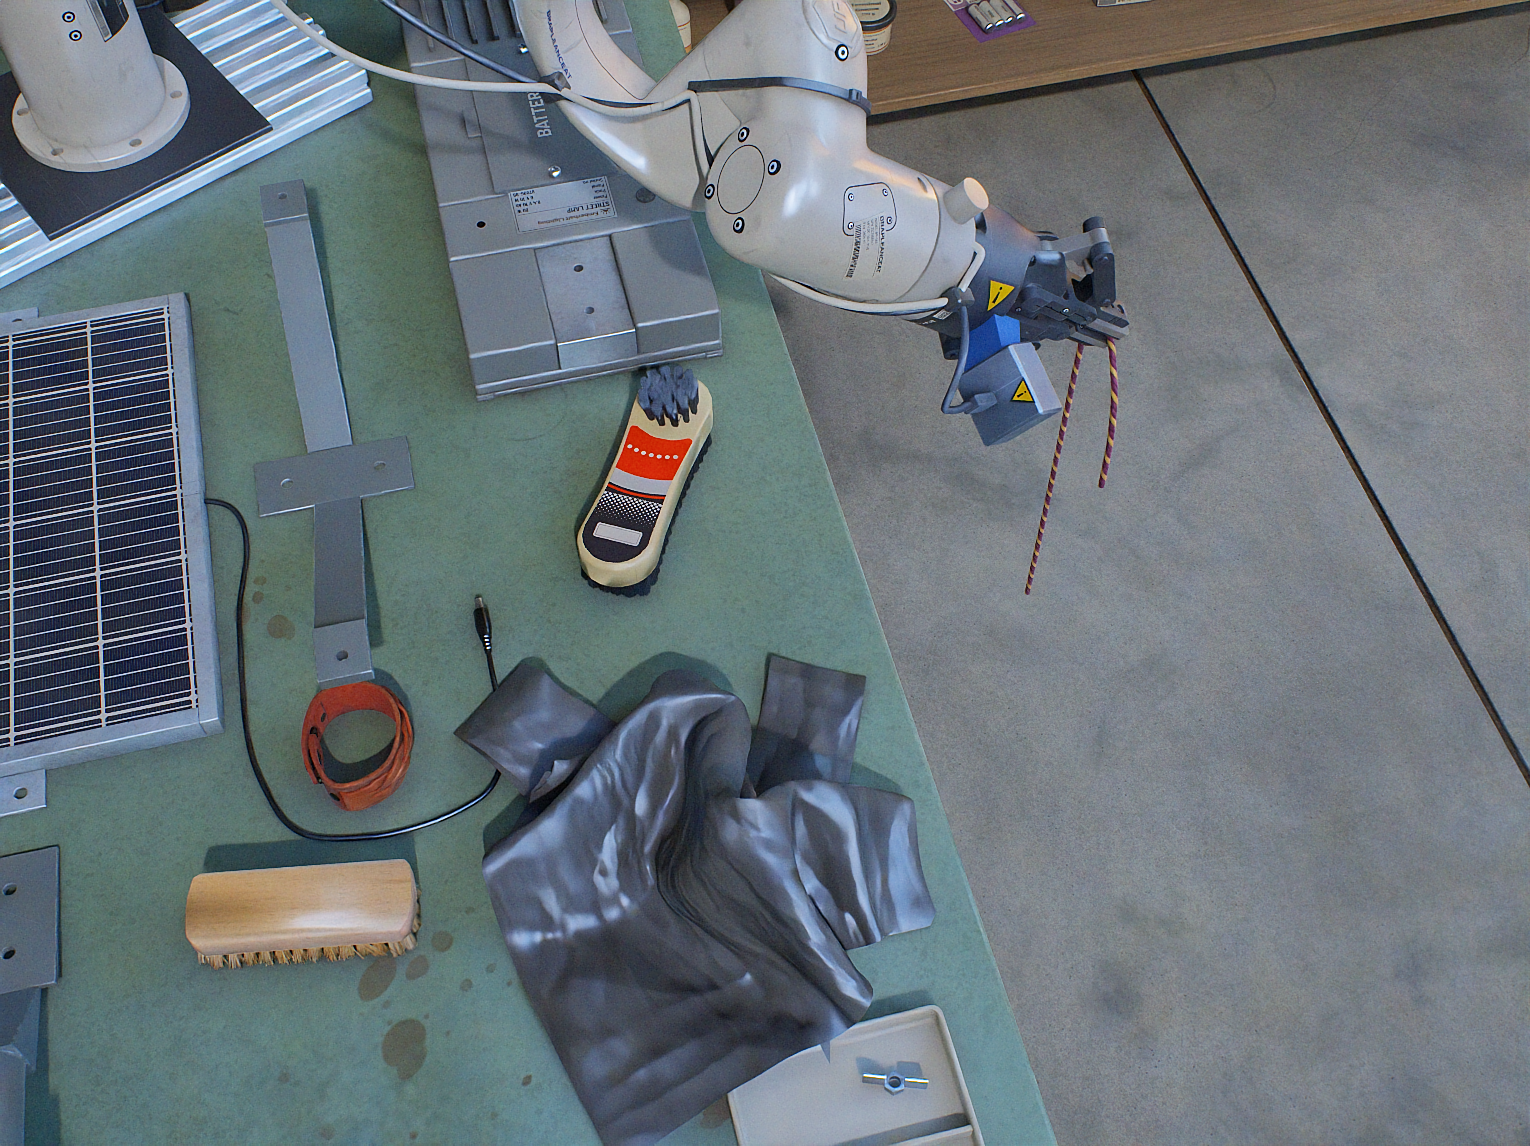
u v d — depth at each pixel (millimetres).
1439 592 1977
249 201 1280
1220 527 2030
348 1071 913
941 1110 896
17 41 1173
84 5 1161
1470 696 1899
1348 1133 1633
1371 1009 1701
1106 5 2248
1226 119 2426
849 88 868
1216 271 2262
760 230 842
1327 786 1839
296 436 1155
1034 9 2249
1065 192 2346
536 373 1161
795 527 1110
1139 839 1806
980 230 920
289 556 1100
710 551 1100
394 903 927
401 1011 931
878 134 2413
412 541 1106
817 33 859
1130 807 1826
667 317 1151
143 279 1236
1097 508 2047
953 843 985
